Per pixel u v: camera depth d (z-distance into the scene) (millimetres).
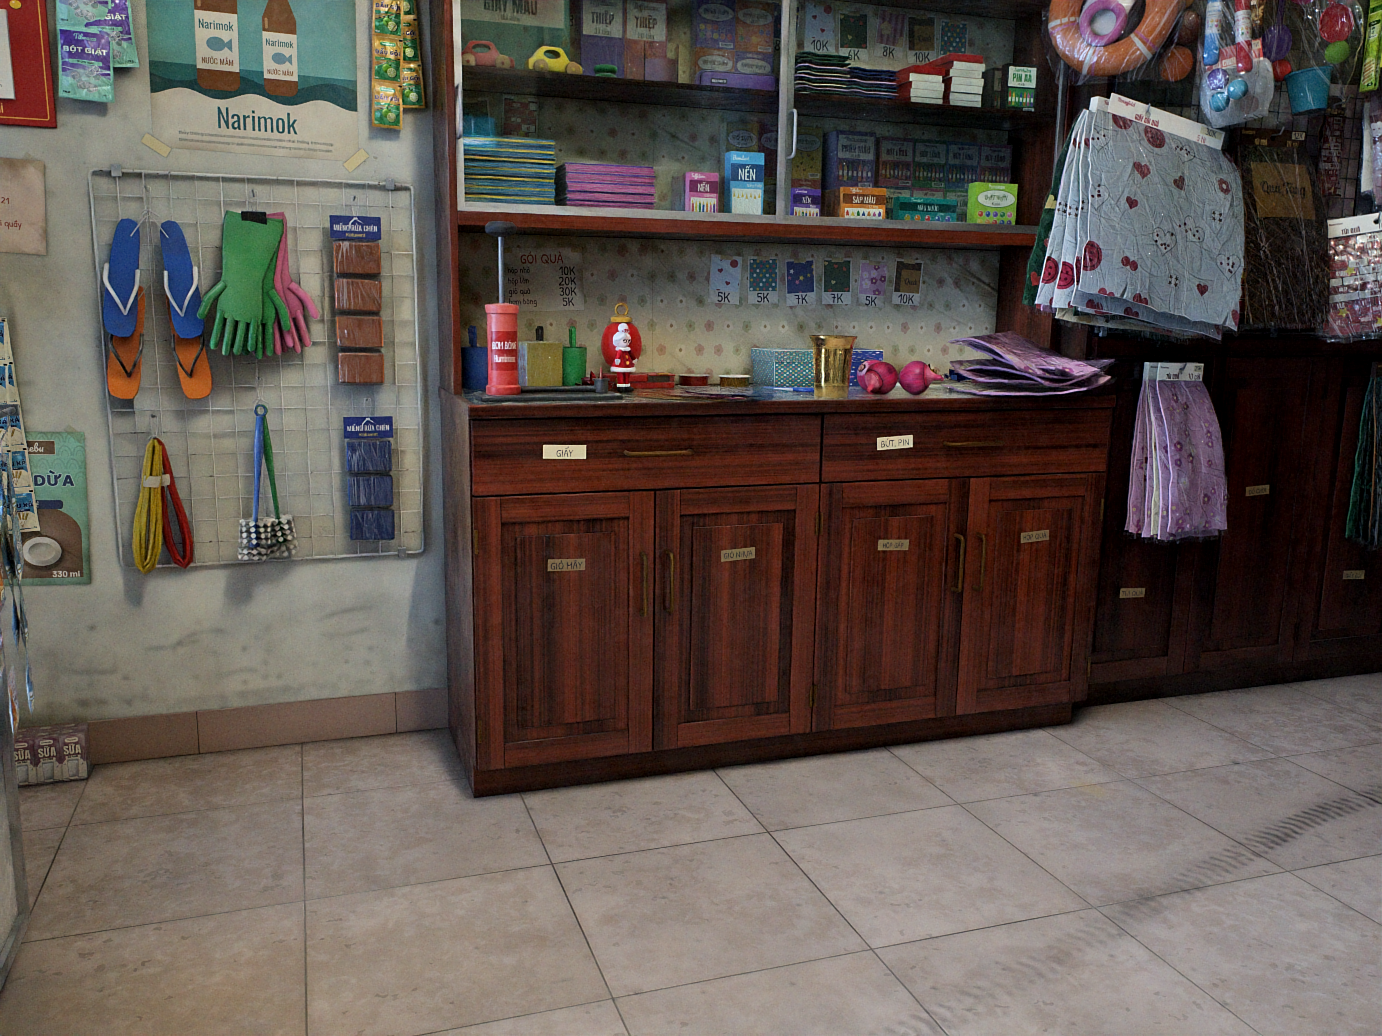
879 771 2641
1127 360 2871
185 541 2545
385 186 2594
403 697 2818
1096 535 2811
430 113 2599
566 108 2684
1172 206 2641
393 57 2524
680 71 2756
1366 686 3302
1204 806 2484
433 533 2774
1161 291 2619
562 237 2735
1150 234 2606
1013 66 2862
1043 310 2720
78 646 2560
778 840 2293
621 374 2597
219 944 1897
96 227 2423
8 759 1703
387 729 2819
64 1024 1685
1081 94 2816
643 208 2610
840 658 2643
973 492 2672
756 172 2718
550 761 2446
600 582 2411
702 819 2381
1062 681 2867
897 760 2707
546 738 2440
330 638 2739
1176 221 2643
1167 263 2623
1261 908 2064
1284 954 1918
